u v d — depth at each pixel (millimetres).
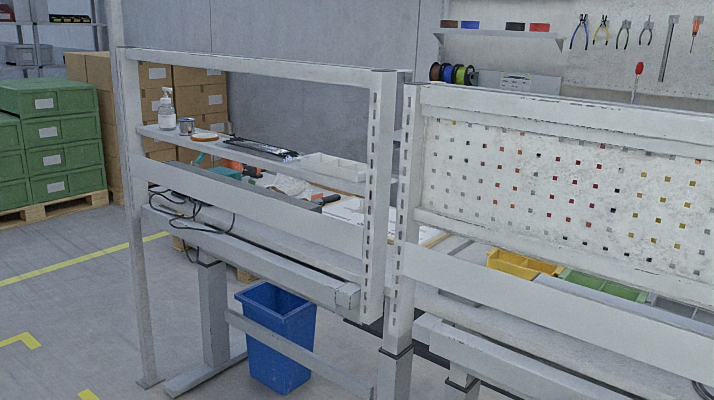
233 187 1543
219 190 1590
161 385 2278
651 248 920
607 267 945
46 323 2697
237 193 1538
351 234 1288
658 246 912
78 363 2395
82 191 4273
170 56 1626
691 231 874
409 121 1145
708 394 955
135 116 1875
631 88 2874
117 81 1850
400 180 1162
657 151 852
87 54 4328
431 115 1104
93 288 3075
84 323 2715
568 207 998
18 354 2434
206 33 5182
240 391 2265
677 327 880
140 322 2163
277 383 2239
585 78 3013
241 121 5141
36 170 3962
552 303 999
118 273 3272
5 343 2510
